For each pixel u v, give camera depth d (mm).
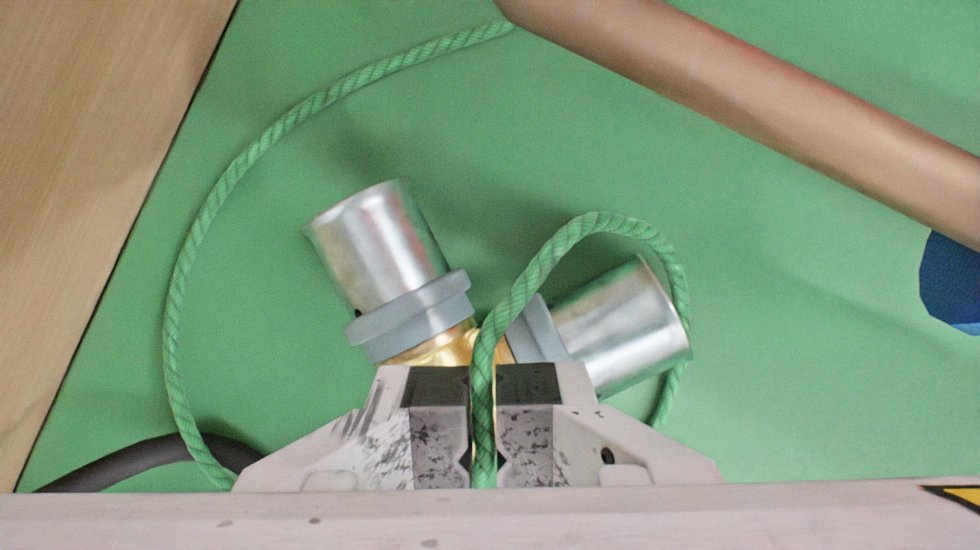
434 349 135
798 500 59
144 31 137
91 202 147
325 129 161
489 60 158
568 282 159
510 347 137
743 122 105
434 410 96
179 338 164
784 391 157
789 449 157
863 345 155
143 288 164
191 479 165
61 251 145
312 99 157
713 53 102
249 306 163
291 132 161
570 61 157
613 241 158
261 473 78
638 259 138
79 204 143
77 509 60
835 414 156
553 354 130
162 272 164
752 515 57
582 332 133
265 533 56
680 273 140
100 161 143
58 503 62
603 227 119
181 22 147
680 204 157
